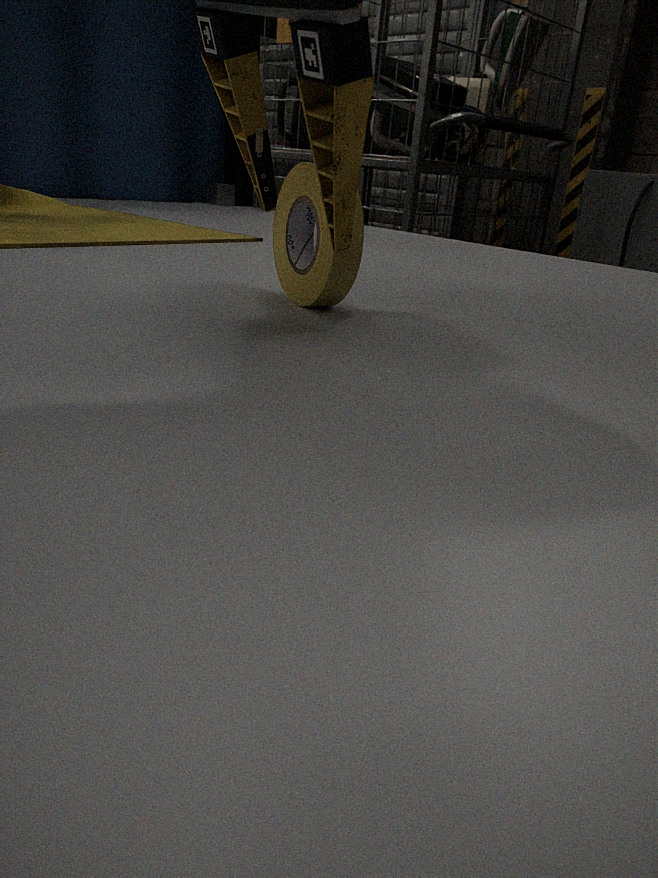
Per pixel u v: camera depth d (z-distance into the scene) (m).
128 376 0.262
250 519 0.166
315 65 0.300
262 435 0.218
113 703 0.108
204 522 0.163
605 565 0.161
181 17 1.125
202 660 0.119
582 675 0.124
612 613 0.143
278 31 1.938
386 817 0.093
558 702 0.117
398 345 0.349
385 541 0.162
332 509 0.175
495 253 0.847
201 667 0.117
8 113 1.009
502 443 0.230
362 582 0.145
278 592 0.139
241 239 0.717
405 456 0.212
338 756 0.102
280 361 0.301
